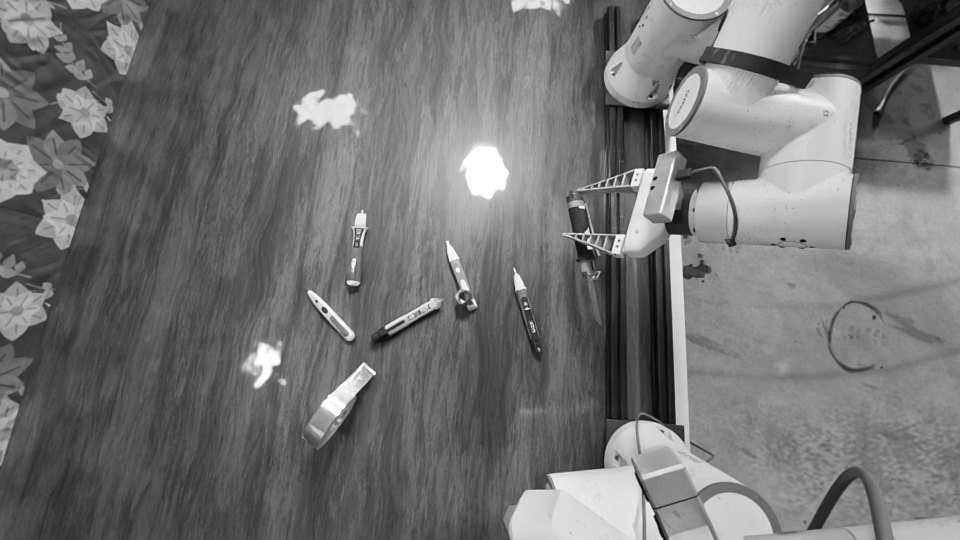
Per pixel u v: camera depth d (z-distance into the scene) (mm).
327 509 629
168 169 776
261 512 629
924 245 1455
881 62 1284
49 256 706
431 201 751
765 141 381
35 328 691
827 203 340
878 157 1542
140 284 721
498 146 776
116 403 672
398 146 780
